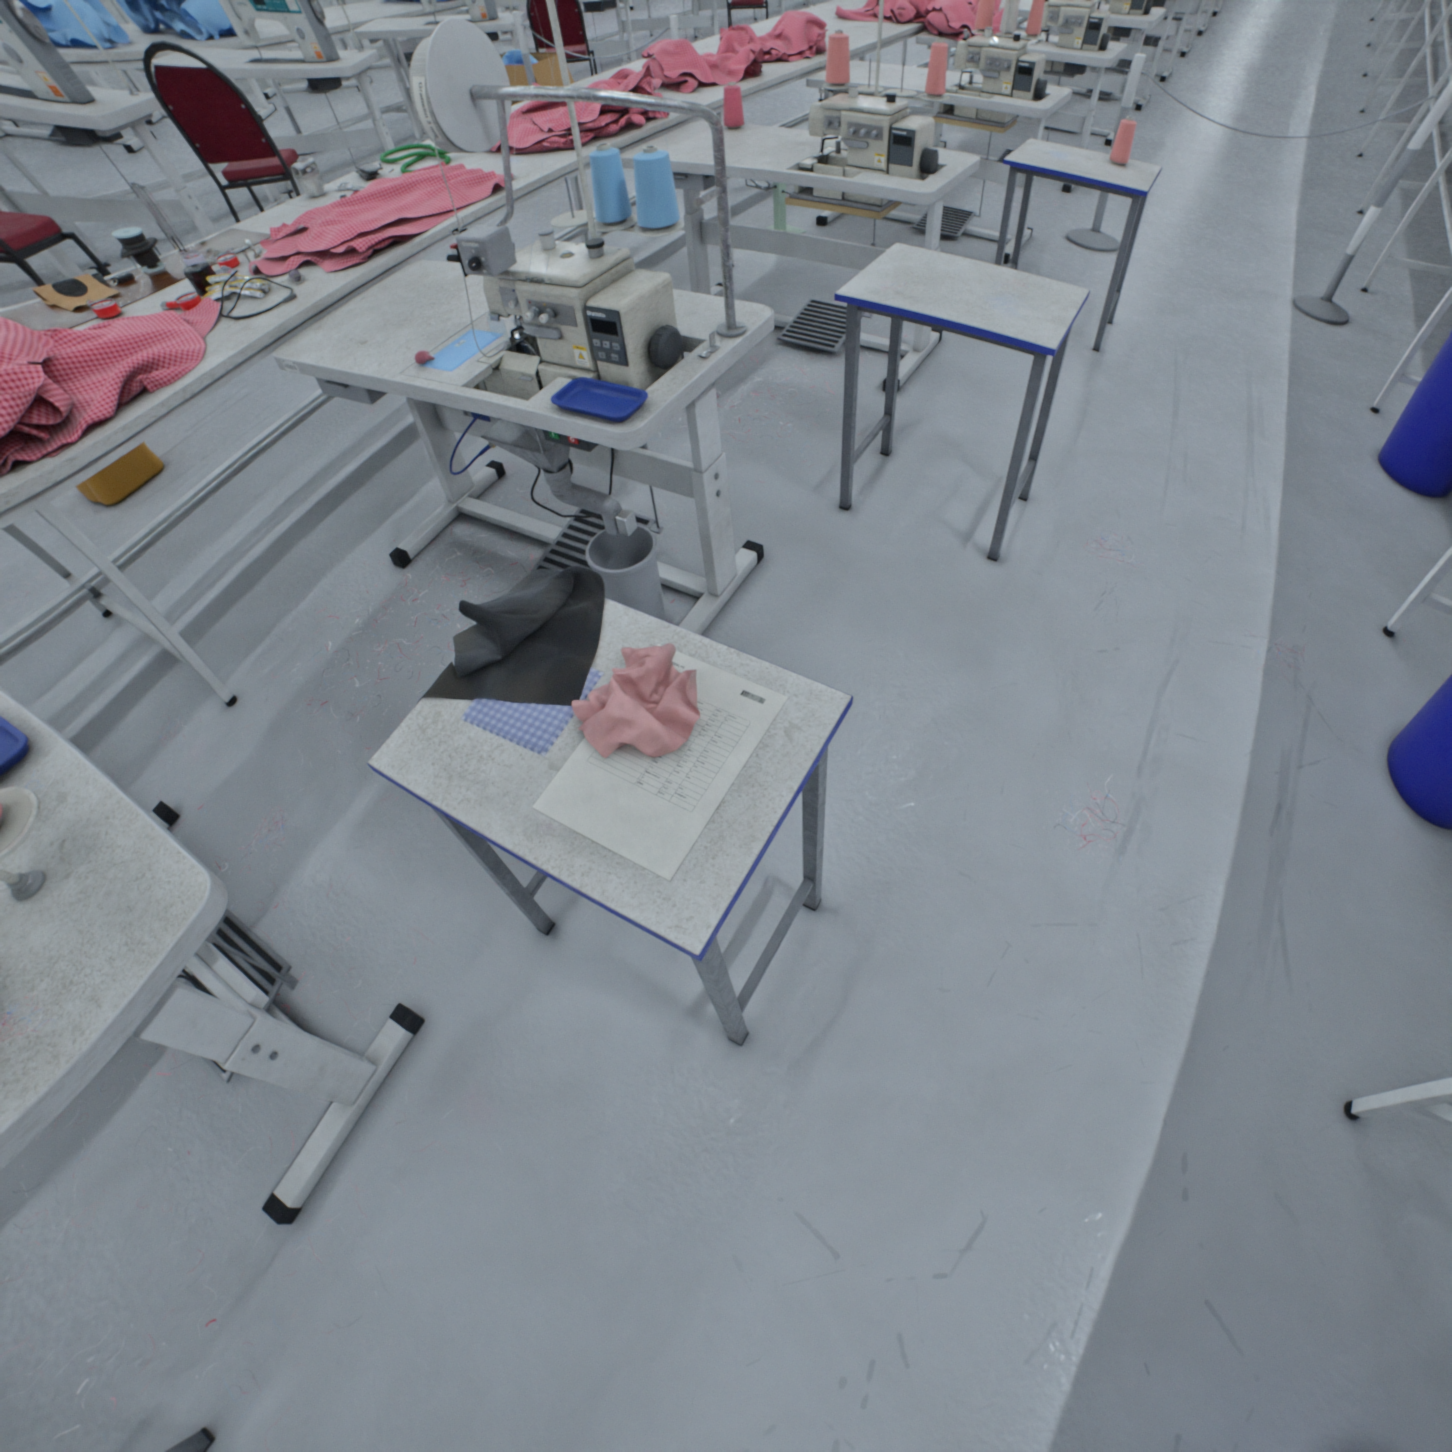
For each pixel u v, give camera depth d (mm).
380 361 1473
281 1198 1201
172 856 822
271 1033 1047
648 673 958
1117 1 4165
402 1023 1401
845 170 2120
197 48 3932
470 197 1953
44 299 1723
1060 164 2361
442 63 989
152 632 1829
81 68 3682
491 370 1434
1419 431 2261
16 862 816
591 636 1073
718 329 1440
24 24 2911
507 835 906
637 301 1259
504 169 1122
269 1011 1406
